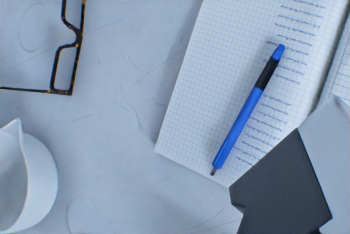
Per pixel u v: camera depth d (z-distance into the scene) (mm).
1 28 758
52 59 698
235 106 543
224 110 549
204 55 563
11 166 710
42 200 632
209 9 561
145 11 622
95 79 657
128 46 633
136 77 625
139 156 620
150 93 614
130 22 632
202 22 565
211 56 559
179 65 596
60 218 682
